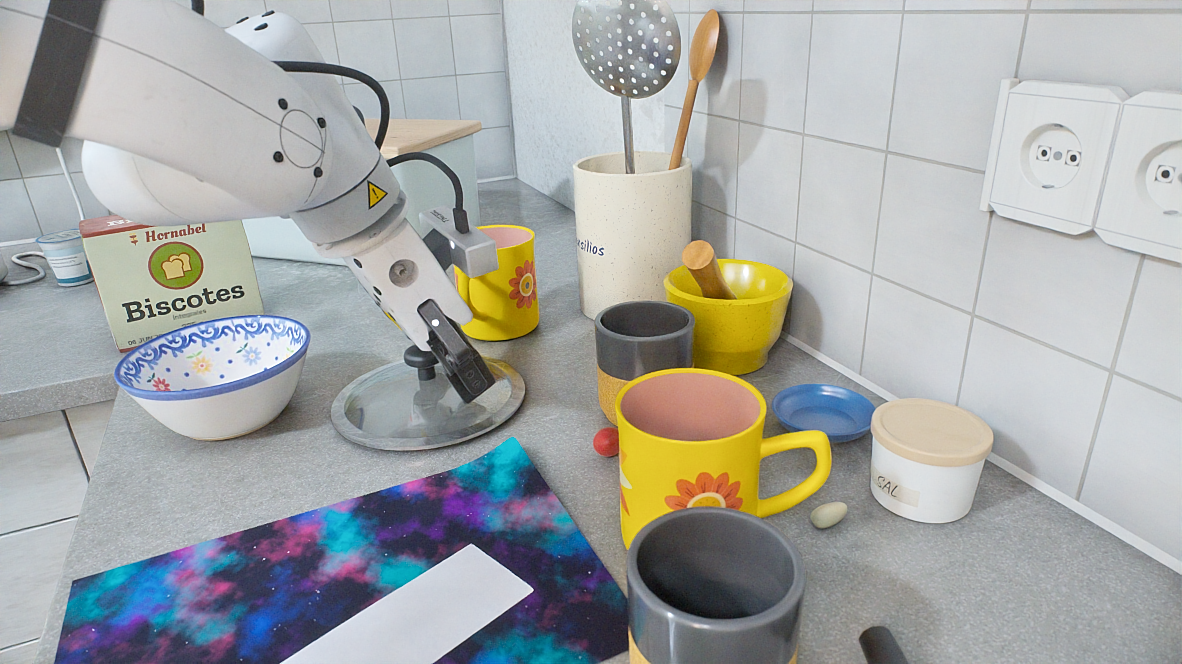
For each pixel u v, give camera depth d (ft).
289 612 1.419
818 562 1.486
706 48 2.407
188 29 1.083
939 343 1.858
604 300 2.570
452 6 4.329
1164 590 1.380
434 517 1.663
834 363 2.240
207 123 1.098
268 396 1.968
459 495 1.733
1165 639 1.279
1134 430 1.453
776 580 1.174
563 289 2.944
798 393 2.030
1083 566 1.445
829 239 2.158
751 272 2.350
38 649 1.365
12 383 2.382
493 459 1.834
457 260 1.858
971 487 1.549
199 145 1.097
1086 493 1.573
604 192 2.411
